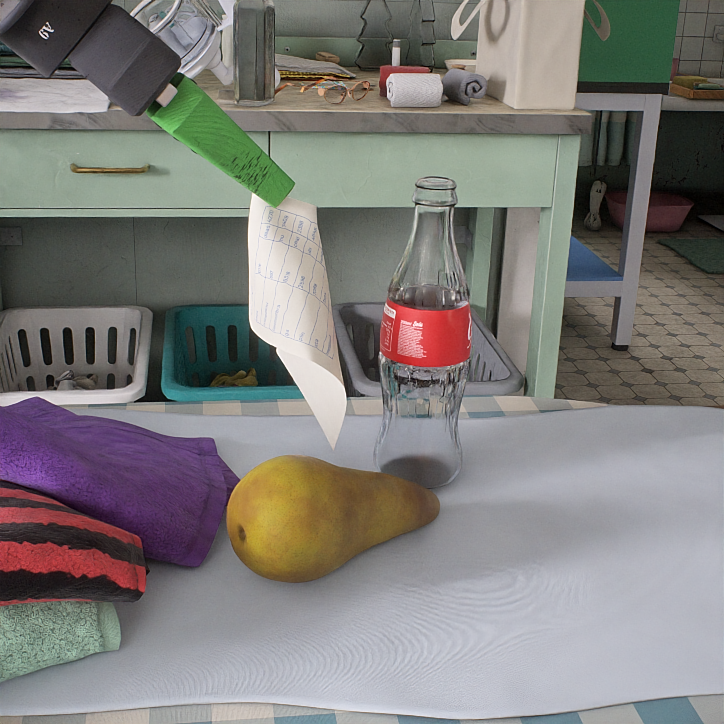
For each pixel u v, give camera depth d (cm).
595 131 450.5
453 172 195.2
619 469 67.8
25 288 254.3
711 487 66.1
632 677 48.7
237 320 252.3
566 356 339.6
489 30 209.3
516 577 56.1
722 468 68.5
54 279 254.5
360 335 257.2
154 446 63.2
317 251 59.9
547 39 190.3
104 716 45.4
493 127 189.8
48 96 186.5
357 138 190.7
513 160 195.9
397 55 234.9
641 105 318.4
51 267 253.5
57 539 47.8
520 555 58.1
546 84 193.0
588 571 56.8
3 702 45.8
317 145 190.1
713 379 325.8
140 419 72.3
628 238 332.5
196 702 46.2
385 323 62.2
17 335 244.5
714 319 377.8
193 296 260.6
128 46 50.1
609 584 55.7
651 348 348.8
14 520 47.9
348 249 261.9
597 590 55.1
